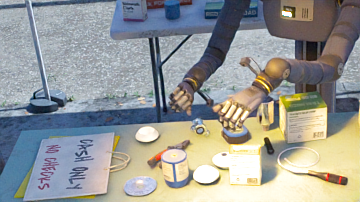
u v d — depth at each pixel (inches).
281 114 88.00
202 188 79.61
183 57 190.76
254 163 77.72
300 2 95.48
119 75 183.56
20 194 81.03
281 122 88.65
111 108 167.14
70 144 89.88
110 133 91.45
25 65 194.05
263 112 87.53
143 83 178.18
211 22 130.86
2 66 194.64
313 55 106.81
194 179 81.35
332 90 109.76
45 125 162.10
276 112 159.25
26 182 83.18
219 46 105.72
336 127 89.40
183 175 79.18
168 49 196.45
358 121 90.32
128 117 162.49
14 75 188.62
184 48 196.22
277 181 79.72
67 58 196.19
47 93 168.95
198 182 80.74
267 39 197.44
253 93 76.87
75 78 183.97
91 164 85.07
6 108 171.35
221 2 134.31
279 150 85.55
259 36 199.82
